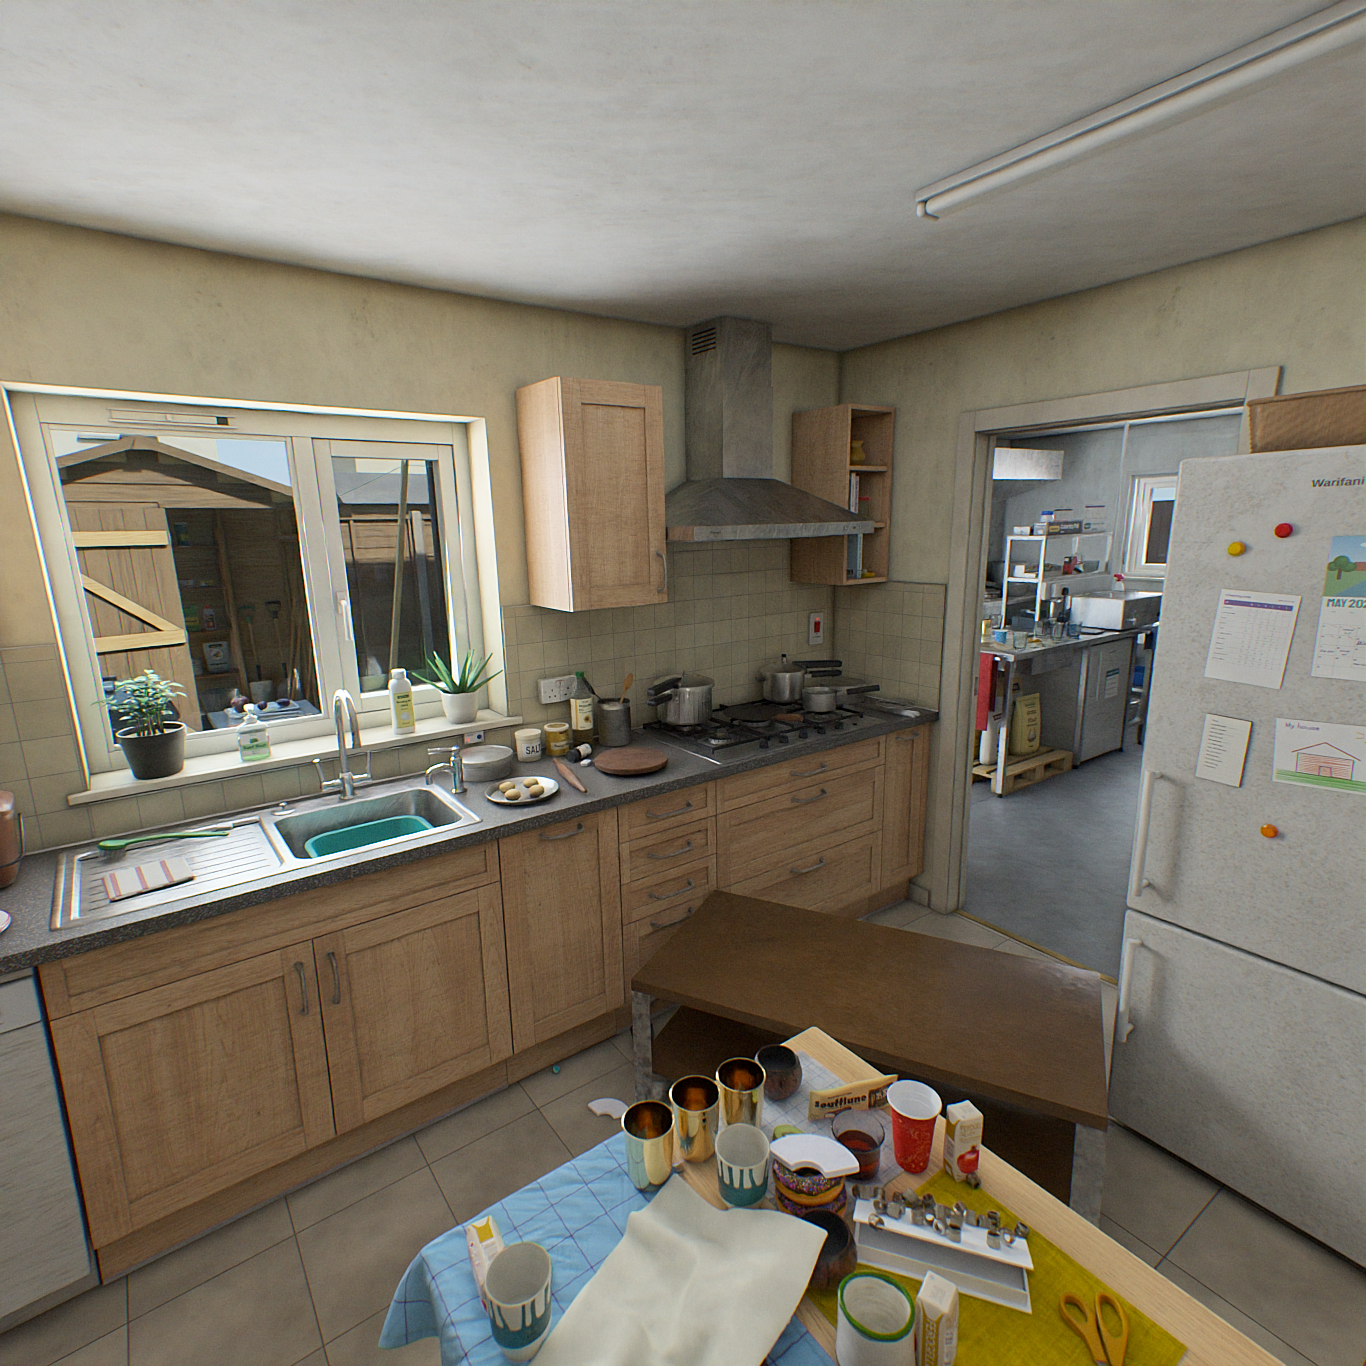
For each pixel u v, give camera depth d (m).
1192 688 1.911
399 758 2.593
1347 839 1.720
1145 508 7.269
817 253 2.160
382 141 1.499
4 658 1.976
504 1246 1.059
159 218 1.874
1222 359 2.345
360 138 1.488
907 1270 1.052
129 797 2.174
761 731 3.044
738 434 2.915
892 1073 2.253
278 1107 1.997
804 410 3.401
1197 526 1.853
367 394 2.361
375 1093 2.141
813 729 3.057
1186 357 2.416
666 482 3.041
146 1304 1.840
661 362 2.939
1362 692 1.662
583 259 2.165
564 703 2.928
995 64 1.294
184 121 1.434
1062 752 5.296
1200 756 1.914
